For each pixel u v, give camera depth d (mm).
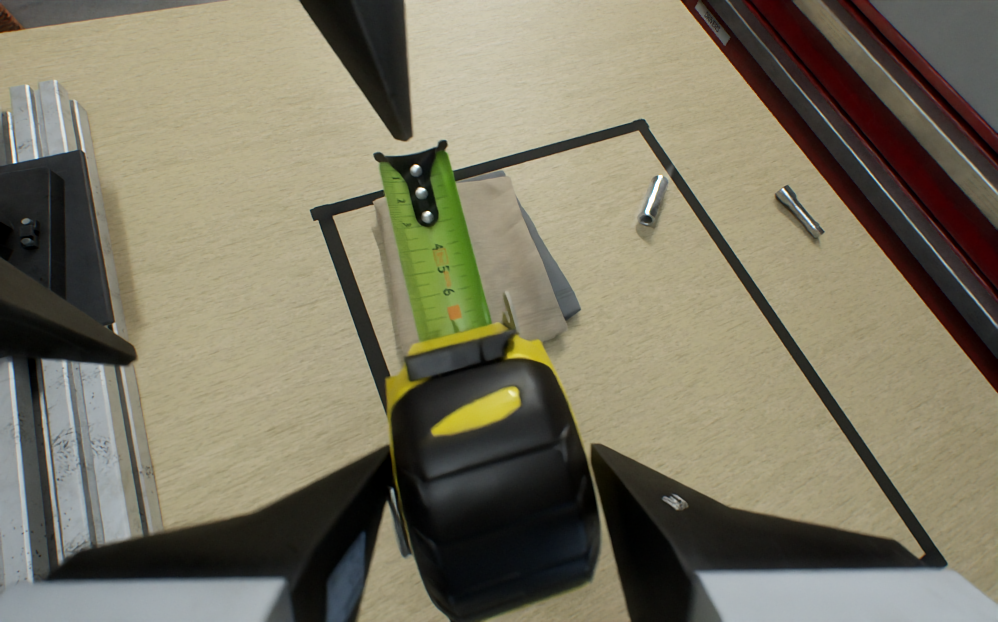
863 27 559
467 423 103
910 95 521
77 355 77
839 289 499
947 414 457
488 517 96
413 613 332
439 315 174
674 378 432
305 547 66
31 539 289
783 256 507
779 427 427
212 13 531
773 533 70
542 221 481
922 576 58
